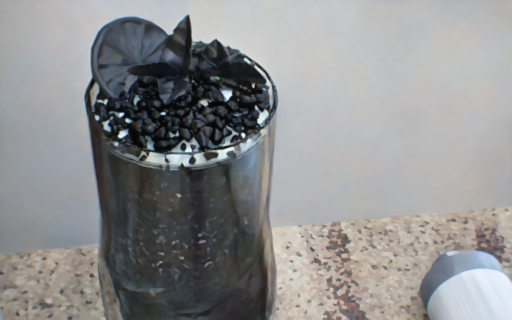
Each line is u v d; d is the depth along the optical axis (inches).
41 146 25.48
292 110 26.12
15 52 23.43
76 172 26.28
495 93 26.97
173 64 12.62
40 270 18.32
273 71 25.12
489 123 27.70
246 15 23.82
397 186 28.79
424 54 25.61
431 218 19.86
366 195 28.83
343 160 27.70
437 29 25.14
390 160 28.02
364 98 26.27
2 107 24.44
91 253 18.72
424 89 26.43
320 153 27.36
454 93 26.71
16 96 24.29
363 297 17.99
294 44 24.66
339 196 28.66
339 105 26.29
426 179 28.80
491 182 29.35
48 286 17.99
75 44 23.55
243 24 23.98
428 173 28.64
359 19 24.49
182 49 12.55
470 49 25.77
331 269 18.55
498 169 29.02
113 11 23.11
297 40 24.59
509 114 27.59
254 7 23.71
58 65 23.87
